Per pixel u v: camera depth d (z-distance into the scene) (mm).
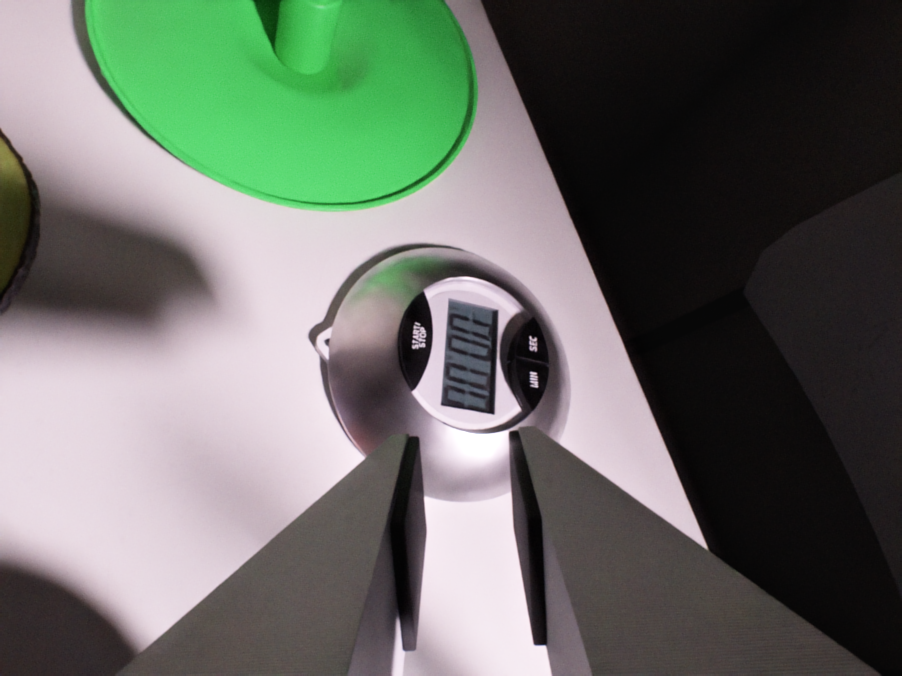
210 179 207
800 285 463
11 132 188
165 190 200
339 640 55
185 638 57
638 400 242
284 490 182
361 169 221
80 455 166
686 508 233
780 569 690
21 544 154
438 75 248
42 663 148
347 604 60
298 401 192
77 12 211
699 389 742
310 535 75
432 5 266
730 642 51
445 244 234
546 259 250
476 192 248
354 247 219
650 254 769
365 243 221
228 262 200
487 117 265
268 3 232
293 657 53
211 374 186
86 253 184
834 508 617
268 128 209
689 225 707
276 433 187
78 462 165
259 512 177
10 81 194
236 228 205
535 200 259
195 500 172
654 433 239
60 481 162
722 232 669
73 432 167
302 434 189
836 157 548
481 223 244
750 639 51
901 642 583
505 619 193
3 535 154
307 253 211
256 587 65
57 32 205
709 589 58
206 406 182
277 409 189
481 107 266
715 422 731
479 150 257
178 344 185
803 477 641
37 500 159
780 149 592
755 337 659
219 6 219
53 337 173
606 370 241
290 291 204
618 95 594
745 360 676
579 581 61
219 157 202
